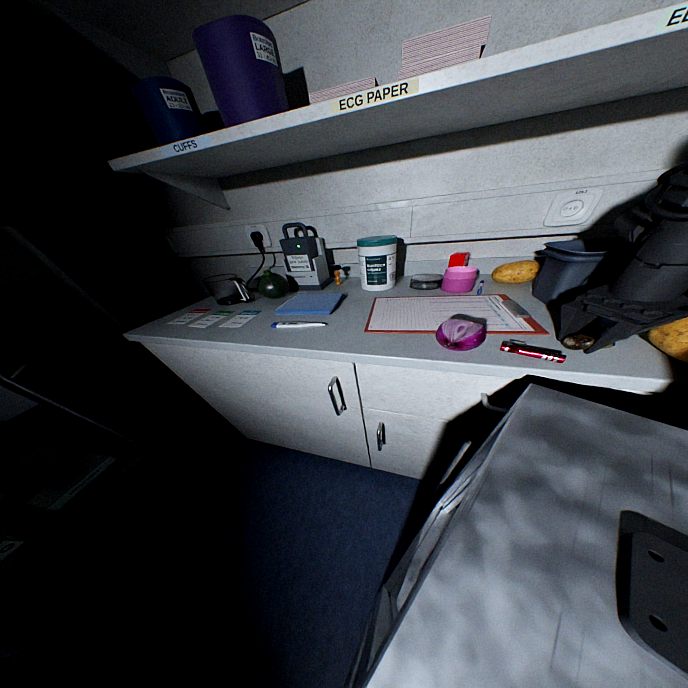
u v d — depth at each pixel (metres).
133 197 0.855
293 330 0.497
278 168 0.661
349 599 0.659
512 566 0.146
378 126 0.423
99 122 0.696
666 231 0.219
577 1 0.373
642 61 0.295
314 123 0.375
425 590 0.140
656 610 0.120
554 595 0.134
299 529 0.818
